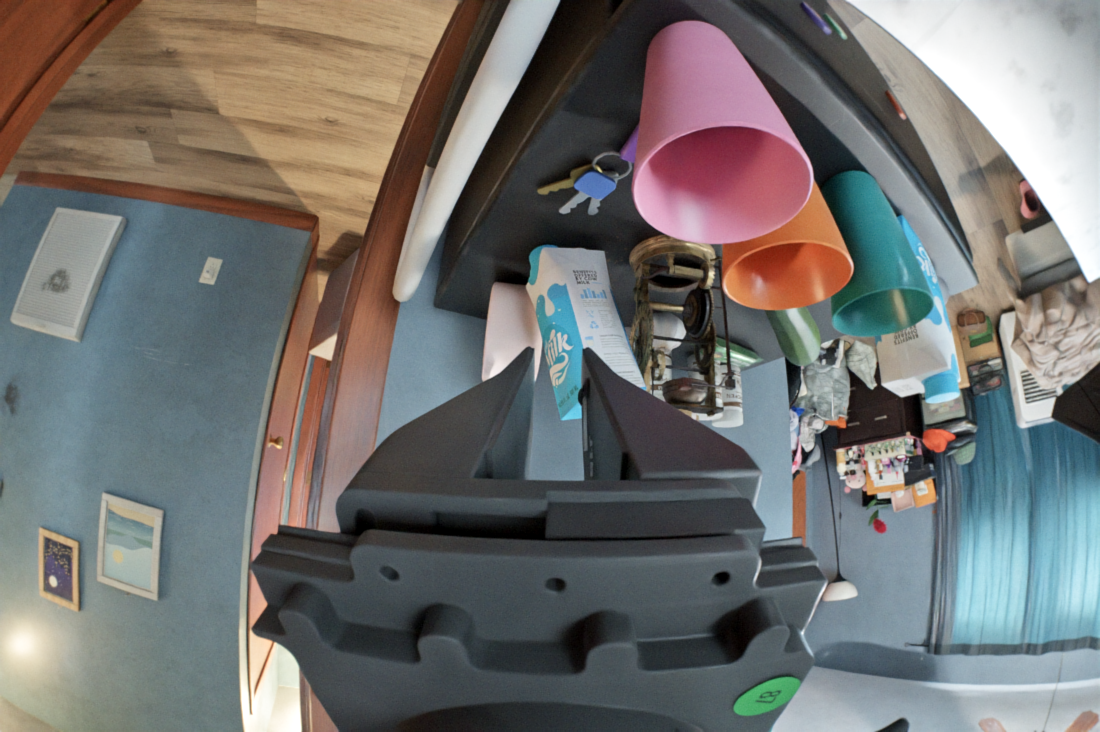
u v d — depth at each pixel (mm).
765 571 51
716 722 50
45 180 1012
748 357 566
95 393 1091
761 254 255
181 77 861
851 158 235
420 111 617
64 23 282
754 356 572
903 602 2290
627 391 98
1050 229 761
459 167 245
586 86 223
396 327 539
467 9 737
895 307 252
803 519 3257
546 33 320
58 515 901
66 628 781
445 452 70
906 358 257
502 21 162
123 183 1246
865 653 2411
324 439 469
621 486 60
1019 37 85
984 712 1121
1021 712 888
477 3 756
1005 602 1492
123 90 816
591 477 109
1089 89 72
